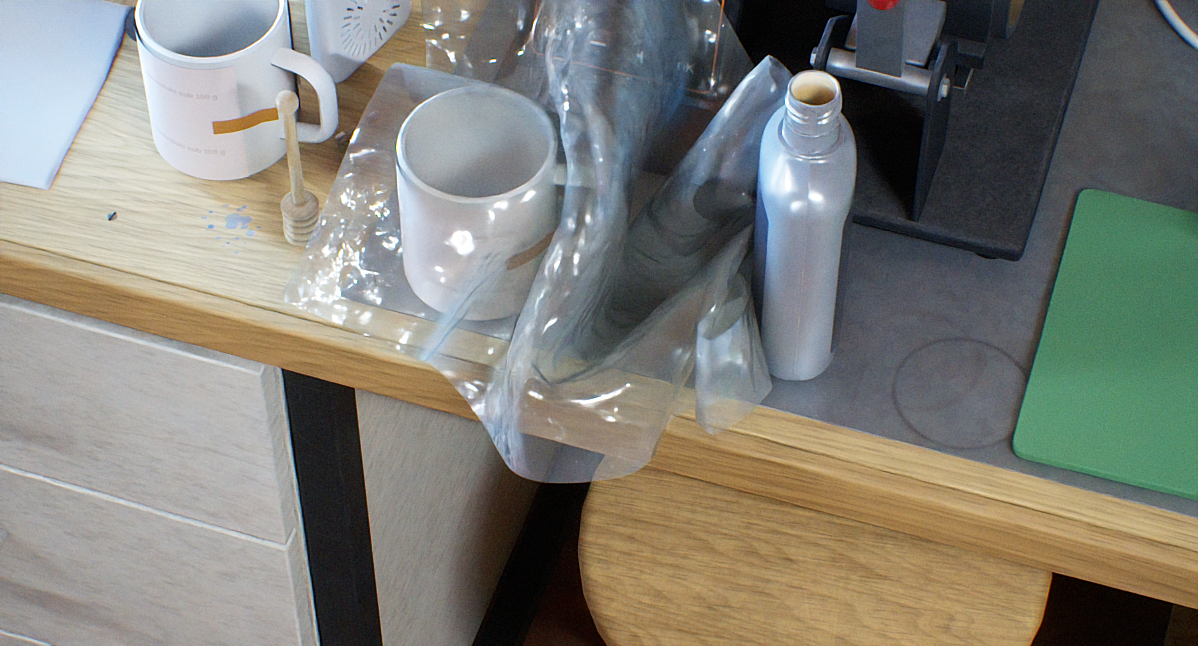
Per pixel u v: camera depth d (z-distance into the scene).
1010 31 1.537
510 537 2.271
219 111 1.515
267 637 1.773
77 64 1.619
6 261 1.531
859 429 1.451
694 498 1.917
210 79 1.496
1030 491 1.427
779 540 1.895
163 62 1.495
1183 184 1.558
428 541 2.011
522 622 2.248
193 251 1.530
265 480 1.635
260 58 1.501
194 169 1.554
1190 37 1.623
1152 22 1.639
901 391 1.466
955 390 1.467
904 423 1.453
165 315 1.520
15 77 1.614
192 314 1.511
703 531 1.900
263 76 1.512
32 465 1.709
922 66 1.453
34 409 1.660
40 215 1.547
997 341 1.487
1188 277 1.507
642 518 1.907
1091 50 1.624
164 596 1.777
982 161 1.539
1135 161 1.569
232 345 1.521
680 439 1.454
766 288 1.422
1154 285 1.504
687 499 1.917
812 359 1.452
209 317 1.508
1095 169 1.565
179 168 1.560
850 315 1.499
